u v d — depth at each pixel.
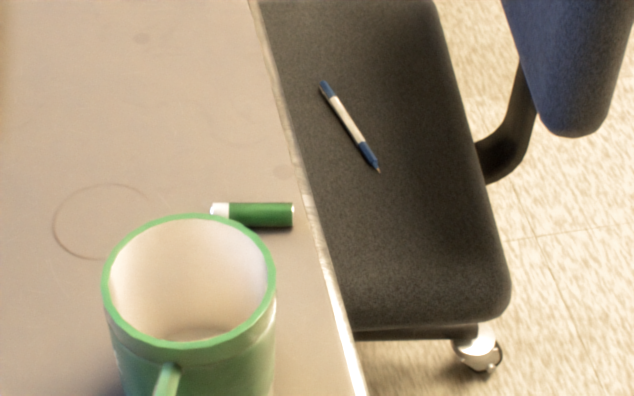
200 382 0.551
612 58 0.869
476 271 1.046
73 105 0.776
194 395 0.559
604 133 1.829
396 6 1.300
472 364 1.480
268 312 0.550
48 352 0.642
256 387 0.581
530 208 1.720
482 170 1.223
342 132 1.164
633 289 1.620
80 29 0.830
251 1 0.857
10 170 0.735
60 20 0.836
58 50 0.814
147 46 0.818
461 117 1.187
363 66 1.231
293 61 1.235
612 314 1.590
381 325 1.054
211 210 0.696
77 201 0.718
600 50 0.858
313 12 1.292
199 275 0.615
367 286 1.036
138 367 0.552
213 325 0.645
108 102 0.779
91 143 0.752
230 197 0.722
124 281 0.583
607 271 1.641
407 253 1.058
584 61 0.868
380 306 1.037
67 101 0.779
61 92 0.785
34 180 0.730
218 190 0.726
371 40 1.260
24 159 0.742
